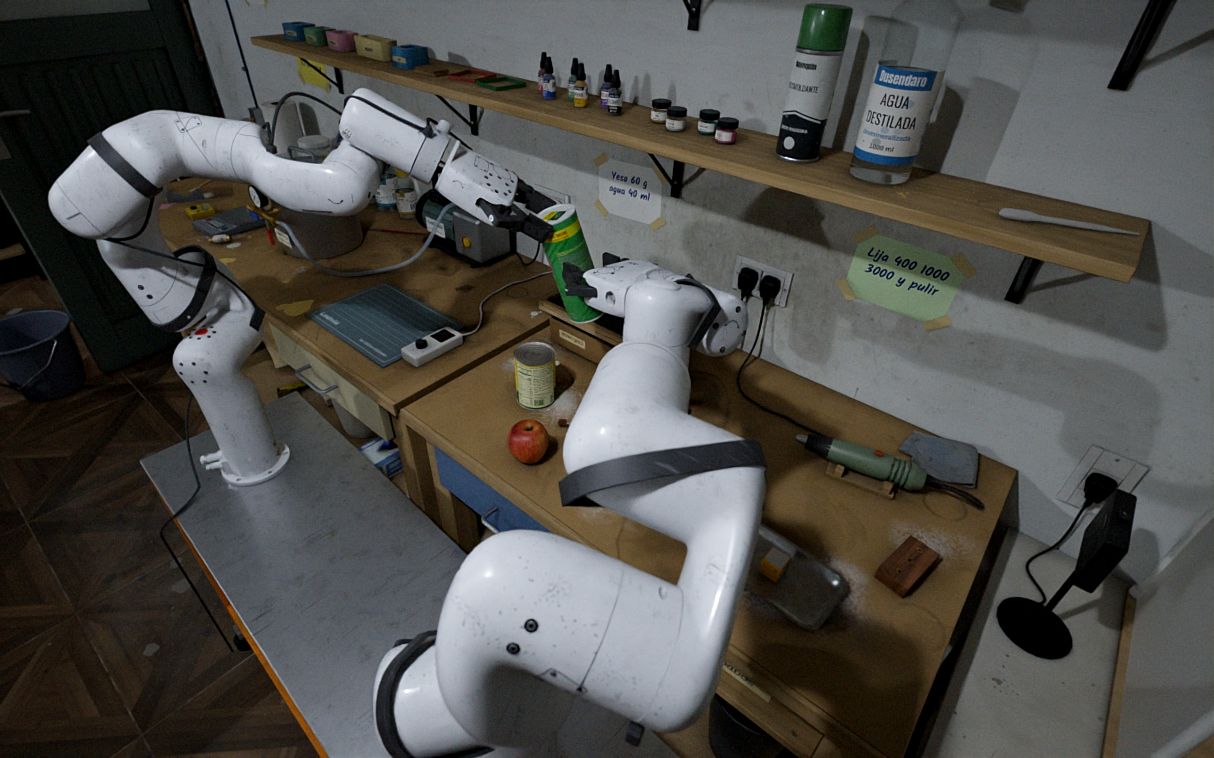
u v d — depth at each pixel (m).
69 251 2.287
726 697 0.869
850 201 0.834
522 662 0.359
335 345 1.273
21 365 2.260
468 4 1.380
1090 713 0.828
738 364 1.258
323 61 1.524
